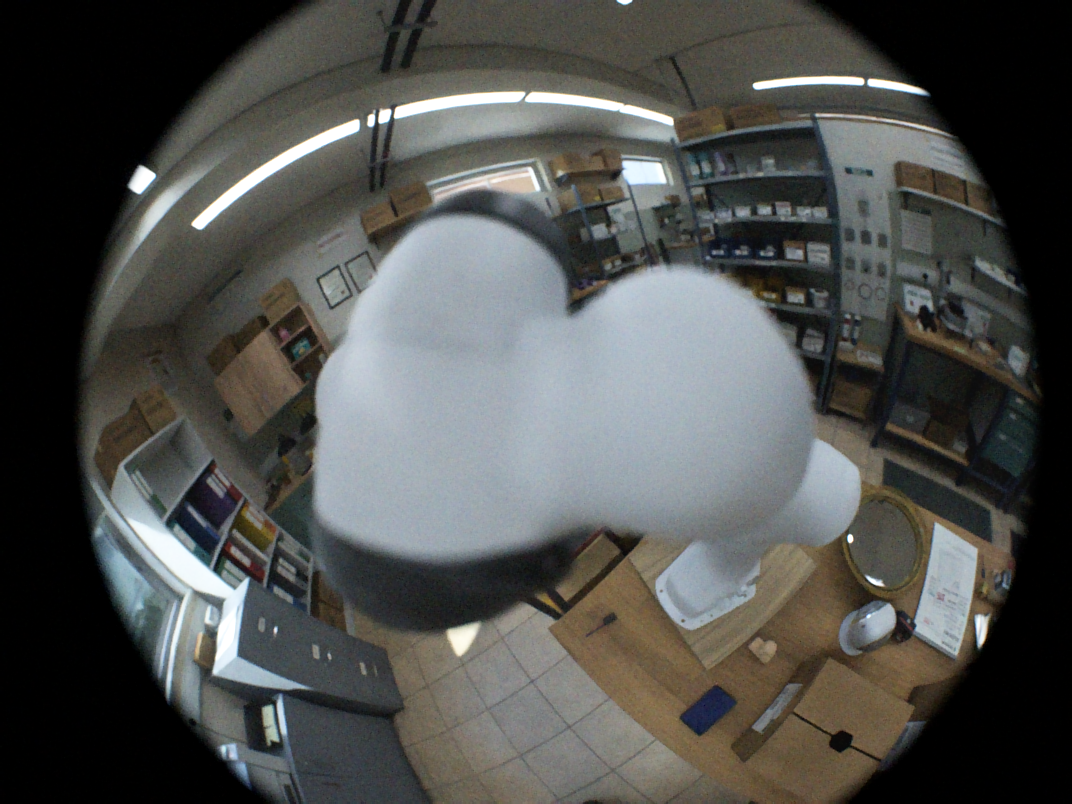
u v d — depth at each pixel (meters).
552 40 0.559
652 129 2.381
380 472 0.064
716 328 0.053
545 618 1.155
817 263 0.959
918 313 0.485
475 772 0.457
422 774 0.398
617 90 1.061
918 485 0.611
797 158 0.759
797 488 0.080
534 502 0.075
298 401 1.728
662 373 0.056
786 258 1.111
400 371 0.069
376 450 0.065
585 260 3.132
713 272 4.293
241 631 0.310
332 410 0.069
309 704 0.359
